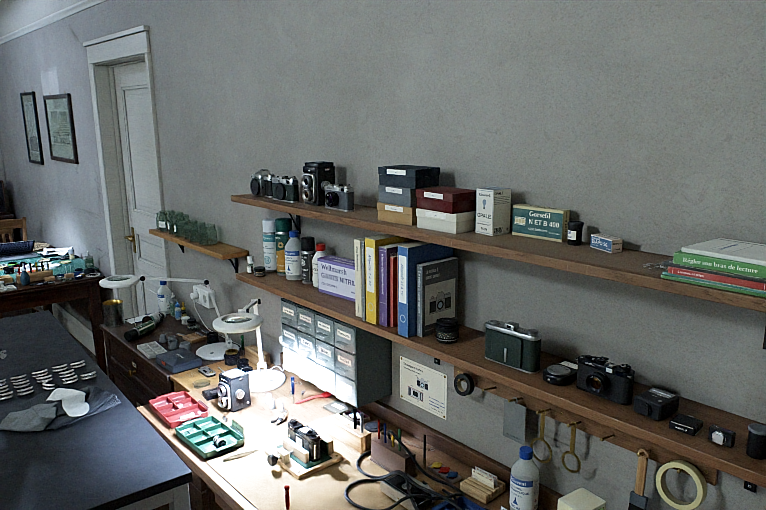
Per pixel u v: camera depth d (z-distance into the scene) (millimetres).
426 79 1776
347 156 2104
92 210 4369
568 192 1486
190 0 2781
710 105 1218
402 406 2089
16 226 5338
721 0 1175
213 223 2955
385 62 1893
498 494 1716
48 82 4707
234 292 2900
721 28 1182
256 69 2454
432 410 1975
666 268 1216
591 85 1399
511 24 1533
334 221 1875
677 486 1392
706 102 1222
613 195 1400
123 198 4107
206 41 2728
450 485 1752
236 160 2690
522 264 1621
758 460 1103
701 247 1131
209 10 2665
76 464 1778
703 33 1207
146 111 3655
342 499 1700
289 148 2363
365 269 1819
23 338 2785
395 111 1893
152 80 3225
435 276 1713
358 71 1993
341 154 2127
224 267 2939
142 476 1716
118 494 1636
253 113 2523
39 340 2758
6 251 4761
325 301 2054
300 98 2258
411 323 1717
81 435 1938
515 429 1667
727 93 1192
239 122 2620
